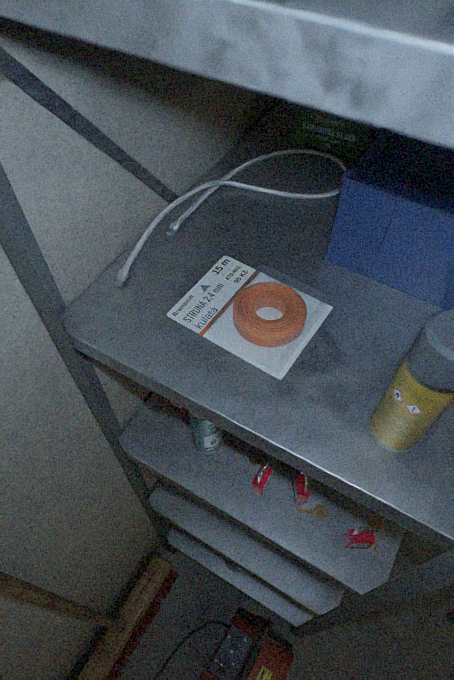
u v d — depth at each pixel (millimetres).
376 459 440
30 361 553
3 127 393
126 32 202
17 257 432
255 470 801
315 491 780
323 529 744
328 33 161
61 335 528
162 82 551
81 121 450
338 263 591
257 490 757
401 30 152
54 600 765
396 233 512
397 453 444
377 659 1383
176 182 672
